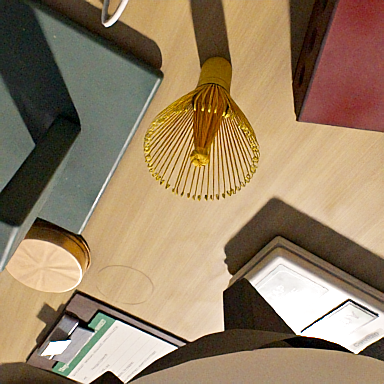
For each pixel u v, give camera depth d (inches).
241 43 11.25
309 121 10.11
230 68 11.46
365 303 15.15
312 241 15.10
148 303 18.45
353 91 9.54
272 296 15.54
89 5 11.19
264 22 10.88
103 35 11.60
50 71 11.92
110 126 12.73
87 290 18.42
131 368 21.35
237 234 15.37
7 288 18.98
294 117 12.32
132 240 16.25
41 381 23.51
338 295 15.05
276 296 15.51
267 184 13.87
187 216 15.16
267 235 15.21
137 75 11.64
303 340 2.15
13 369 23.07
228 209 14.72
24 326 20.60
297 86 10.84
